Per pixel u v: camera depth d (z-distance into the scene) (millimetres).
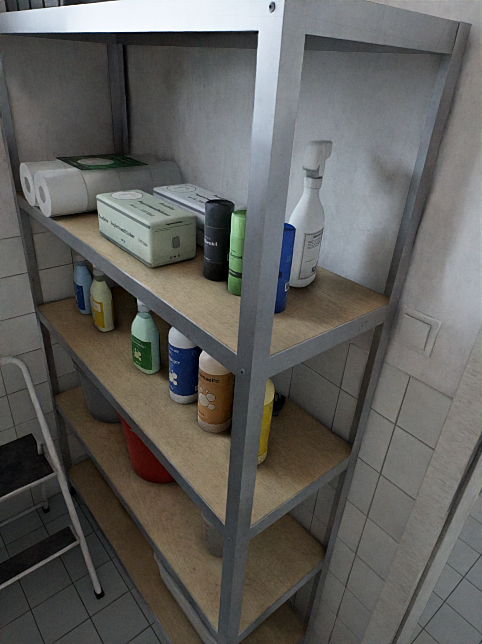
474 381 796
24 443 1665
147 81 1350
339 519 1180
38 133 1375
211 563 1215
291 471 997
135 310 1589
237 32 960
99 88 1435
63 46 1323
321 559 1244
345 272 971
